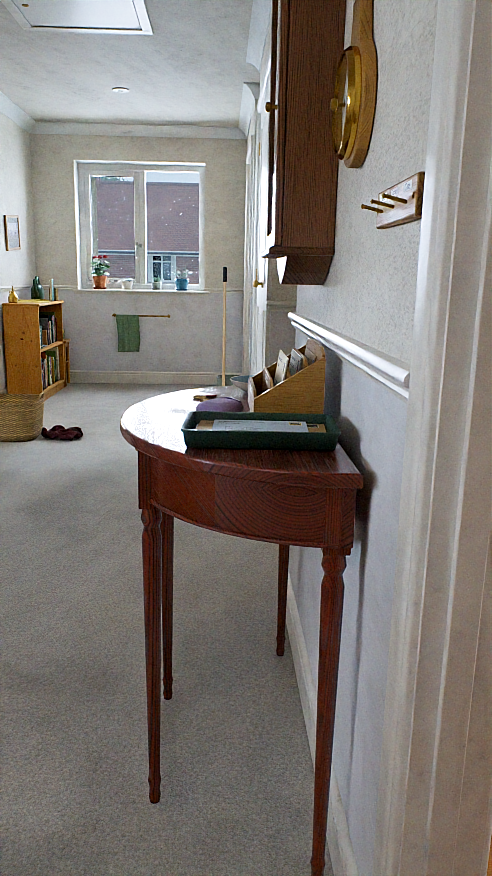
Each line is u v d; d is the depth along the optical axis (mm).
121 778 1443
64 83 4882
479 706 789
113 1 3383
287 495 1024
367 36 1039
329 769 1131
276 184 1348
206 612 2165
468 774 810
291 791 1415
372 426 1019
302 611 1828
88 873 1212
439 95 665
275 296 3079
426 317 705
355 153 1073
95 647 1949
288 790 1418
